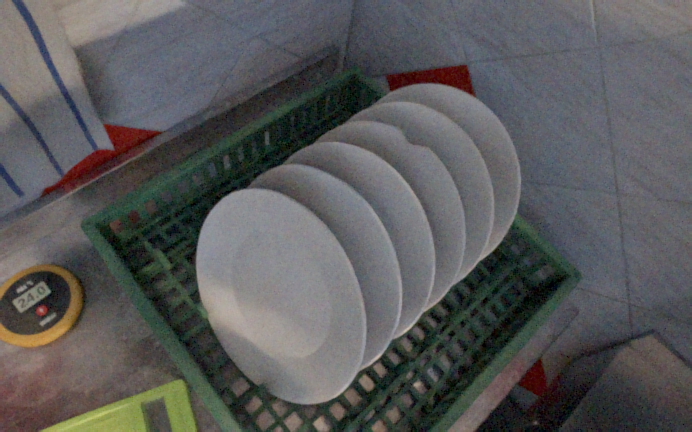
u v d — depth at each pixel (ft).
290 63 2.641
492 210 1.768
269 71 2.564
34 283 2.032
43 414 1.851
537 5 1.779
